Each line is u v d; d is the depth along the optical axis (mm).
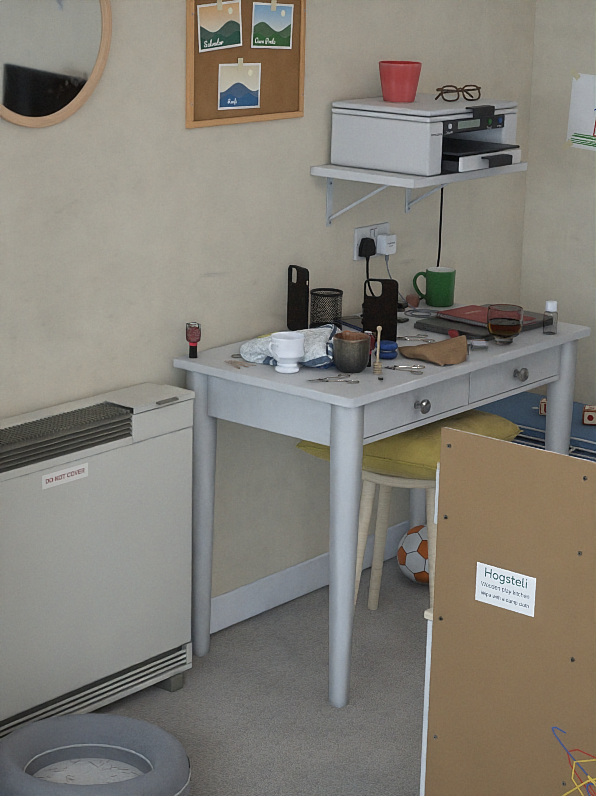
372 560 4542
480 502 3025
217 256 4169
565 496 2911
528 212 5177
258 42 4127
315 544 4683
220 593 4410
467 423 4232
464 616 3094
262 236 4283
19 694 3689
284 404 3945
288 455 4522
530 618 3003
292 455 4535
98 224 3847
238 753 3770
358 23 4420
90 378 3915
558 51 5012
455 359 4088
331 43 4352
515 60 5001
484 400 4251
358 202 4396
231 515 4387
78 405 3818
